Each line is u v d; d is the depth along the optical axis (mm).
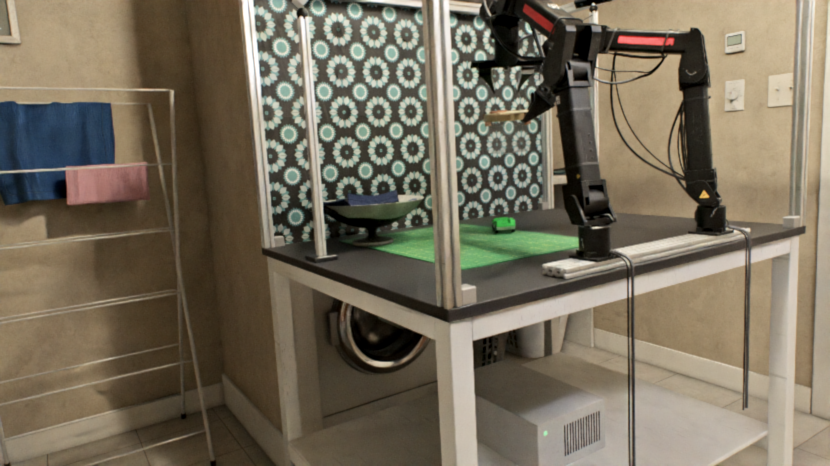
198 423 2362
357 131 1792
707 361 2473
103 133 2138
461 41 1976
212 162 2278
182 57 2332
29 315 2123
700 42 1271
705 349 2486
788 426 1575
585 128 1125
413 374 2290
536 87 2181
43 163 2043
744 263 1384
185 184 2378
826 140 2009
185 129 2360
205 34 2139
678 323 2578
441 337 942
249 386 2218
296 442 1683
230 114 2002
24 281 2105
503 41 1326
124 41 2215
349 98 1768
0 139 1979
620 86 2680
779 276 1530
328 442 1672
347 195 1715
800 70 1460
